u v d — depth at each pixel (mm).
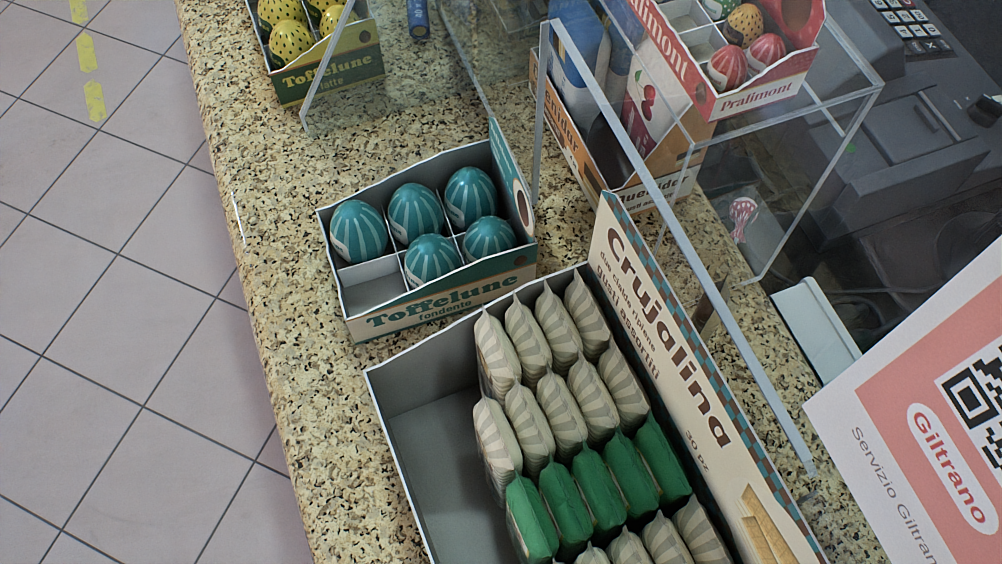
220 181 653
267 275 600
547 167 650
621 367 421
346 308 566
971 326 195
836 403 267
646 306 380
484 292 569
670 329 360
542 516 387
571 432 407
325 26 649
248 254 612
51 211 1933
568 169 649
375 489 522
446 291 547
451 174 595
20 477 1610
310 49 637
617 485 407
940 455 222
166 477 1613
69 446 1643
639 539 387
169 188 1965
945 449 219
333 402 551
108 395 1699
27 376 1720
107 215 1926
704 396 348
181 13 747
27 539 1549
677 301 340
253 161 653
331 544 505
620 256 391
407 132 667
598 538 423
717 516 388
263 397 1699
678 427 398
